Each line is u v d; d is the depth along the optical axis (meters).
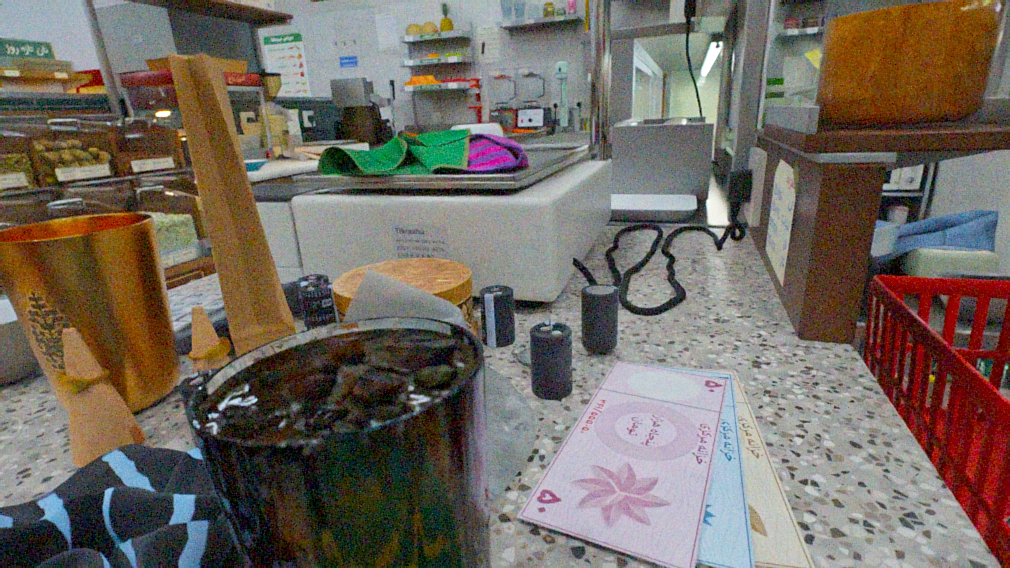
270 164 2.182
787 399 0.298
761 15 0.650
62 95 1.785
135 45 2.335
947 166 3.100
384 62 4.723
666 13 3.889
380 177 0.447
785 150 0.463
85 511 0.190
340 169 0.535
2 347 0.342
